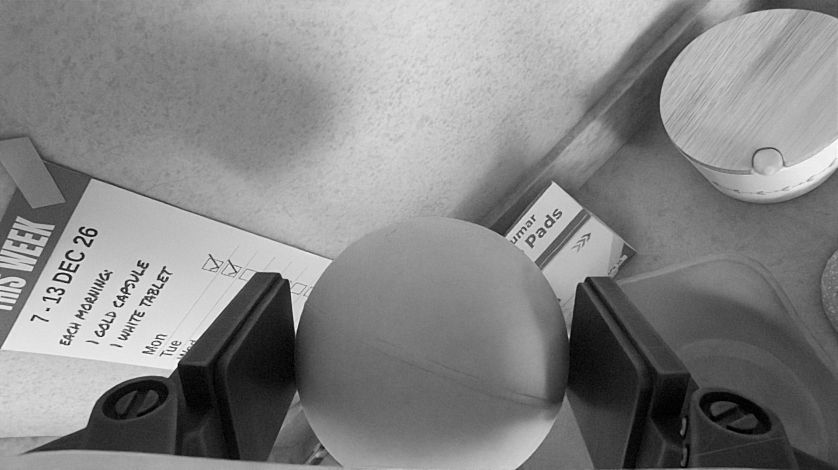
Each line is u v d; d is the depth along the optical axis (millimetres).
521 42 274
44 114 197
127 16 185
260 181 271
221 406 74
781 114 227
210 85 221
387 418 83
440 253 94
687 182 322
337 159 282
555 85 308
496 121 310
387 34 239
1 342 270
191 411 71
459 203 352
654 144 347
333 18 222
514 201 360
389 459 85
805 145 216
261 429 88
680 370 68
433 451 83
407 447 83
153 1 186
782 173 231
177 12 192
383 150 291
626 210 348
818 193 265
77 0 174
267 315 93
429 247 95
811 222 264
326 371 89
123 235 255
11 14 169
